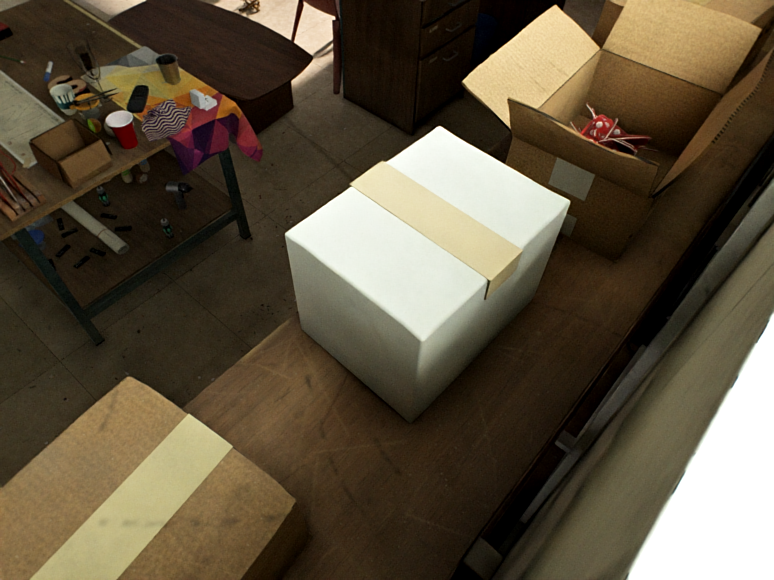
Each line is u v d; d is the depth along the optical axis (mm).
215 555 398
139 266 2561
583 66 774
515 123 642
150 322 2634
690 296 606
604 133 794
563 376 611
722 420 179
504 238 513
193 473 431
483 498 532
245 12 4333
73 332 2592
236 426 569
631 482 272
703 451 173
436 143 592
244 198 3134
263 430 567
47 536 403
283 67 3199
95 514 412
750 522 161
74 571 390
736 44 730
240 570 393
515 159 704
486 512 525
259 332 2614
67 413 2357
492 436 569
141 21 3459
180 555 397
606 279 693
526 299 644
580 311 663
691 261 1342
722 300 458
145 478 428
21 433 2301
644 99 806
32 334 2581
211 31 3409
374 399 590
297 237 509
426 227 519
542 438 569
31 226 2679
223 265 2846
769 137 866
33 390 2416
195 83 2408
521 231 520
